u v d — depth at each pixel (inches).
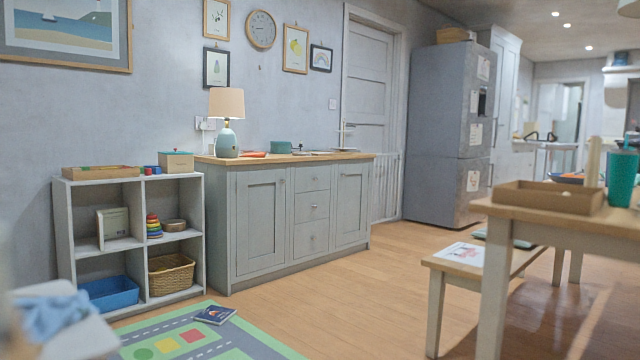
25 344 15.95
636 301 89.58
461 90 145.30
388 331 74.42
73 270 67.83
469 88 143.44
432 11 171.35
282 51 112.63
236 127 104.20
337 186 111.13
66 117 75.15
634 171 48.69
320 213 107.03
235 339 69.42
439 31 152.07
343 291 92.64
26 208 71.92
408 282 99.23
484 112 156.86
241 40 102.22
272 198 94.34
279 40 111.38
